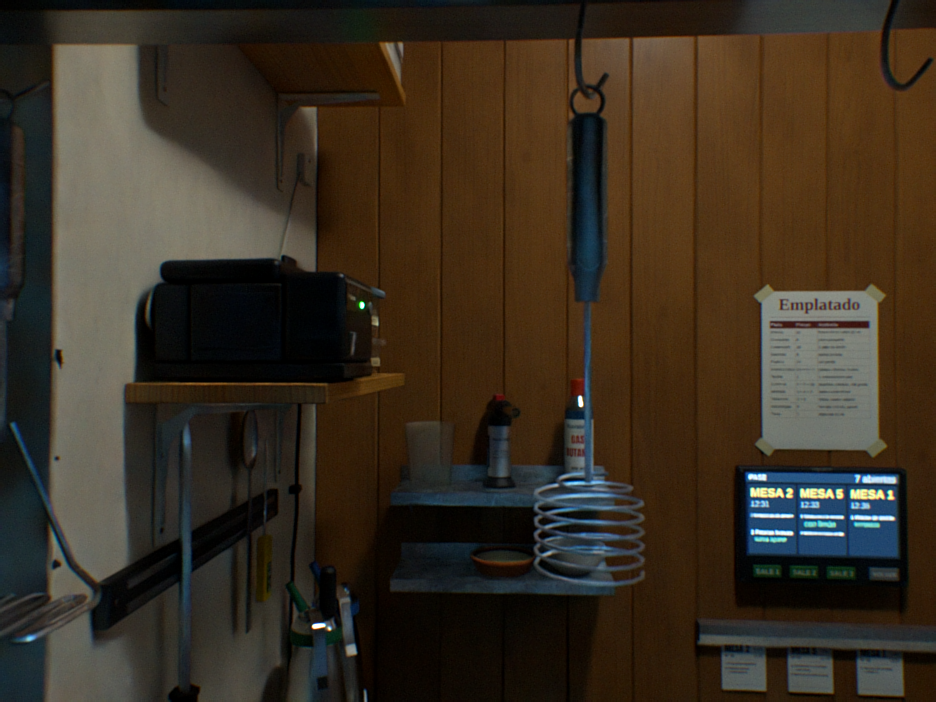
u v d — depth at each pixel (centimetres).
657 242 144.5
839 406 142.3
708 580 143.0
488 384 145.5
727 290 143.8
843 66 143.5
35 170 63.6
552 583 130.7
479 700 144.6
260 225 114.6
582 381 136.3
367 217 147.1
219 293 75.7
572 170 42.3
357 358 81.2
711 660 142.7
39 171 63.6
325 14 44.4
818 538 139.2
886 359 142.2
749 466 140.4
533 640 144.3
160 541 81.2
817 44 143.8
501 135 146.2
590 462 42.6
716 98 144.5
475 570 137.4
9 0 44.6
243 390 73.6
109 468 71.6
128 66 75.4
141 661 78.3
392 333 146.5
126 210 74.7
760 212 144.1
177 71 86.3
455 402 145.7
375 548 146.1
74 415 65.9
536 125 145.9
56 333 63.4
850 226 142.9
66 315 64.7
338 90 121.4
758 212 143.7
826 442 142.3
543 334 145.2
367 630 145.8
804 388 142.7
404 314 146.5
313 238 145.6
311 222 144.1
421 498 131.9
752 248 143.7
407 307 146.5
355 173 147.4
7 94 44.4
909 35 143.1
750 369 143.3
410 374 146.2
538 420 145.0
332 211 147.5
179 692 82.2
